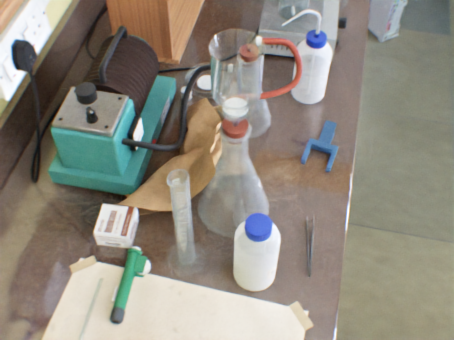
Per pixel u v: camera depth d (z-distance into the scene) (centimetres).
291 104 129.8
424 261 207.9
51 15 127.4
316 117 127.5
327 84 133.9
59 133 103.2
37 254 105.7
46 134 123.4
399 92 260.3
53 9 127.8
